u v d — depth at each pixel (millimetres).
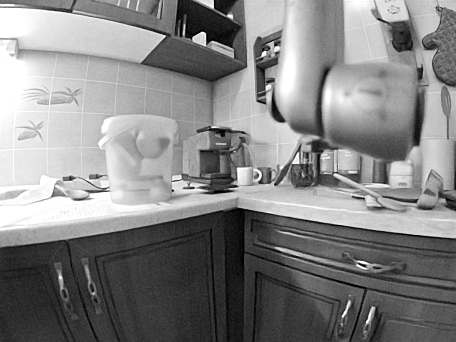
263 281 543
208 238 541
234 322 650
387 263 310
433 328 213
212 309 554
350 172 621
